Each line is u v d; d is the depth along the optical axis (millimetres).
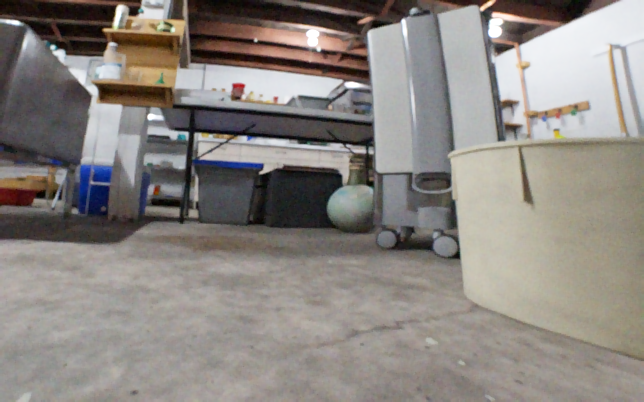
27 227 942
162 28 1542
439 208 799
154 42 1615
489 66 756
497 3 2608
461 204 449
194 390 203
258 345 281
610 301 310
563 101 2627
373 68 962
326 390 209
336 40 3634
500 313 368
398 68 910
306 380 222
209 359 249
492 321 345
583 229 321
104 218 1519
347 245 1019
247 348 273
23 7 3060
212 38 3819
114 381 207
